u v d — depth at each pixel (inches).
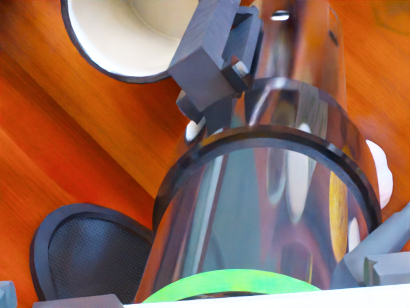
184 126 25.72
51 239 22.38
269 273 8.85
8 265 21.10
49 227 22.49
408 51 23.10
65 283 21.87
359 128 24.19
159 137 26.07
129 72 22.21
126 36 23.80
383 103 23.76
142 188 26.67
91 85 26.17
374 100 23.81
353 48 23.51
